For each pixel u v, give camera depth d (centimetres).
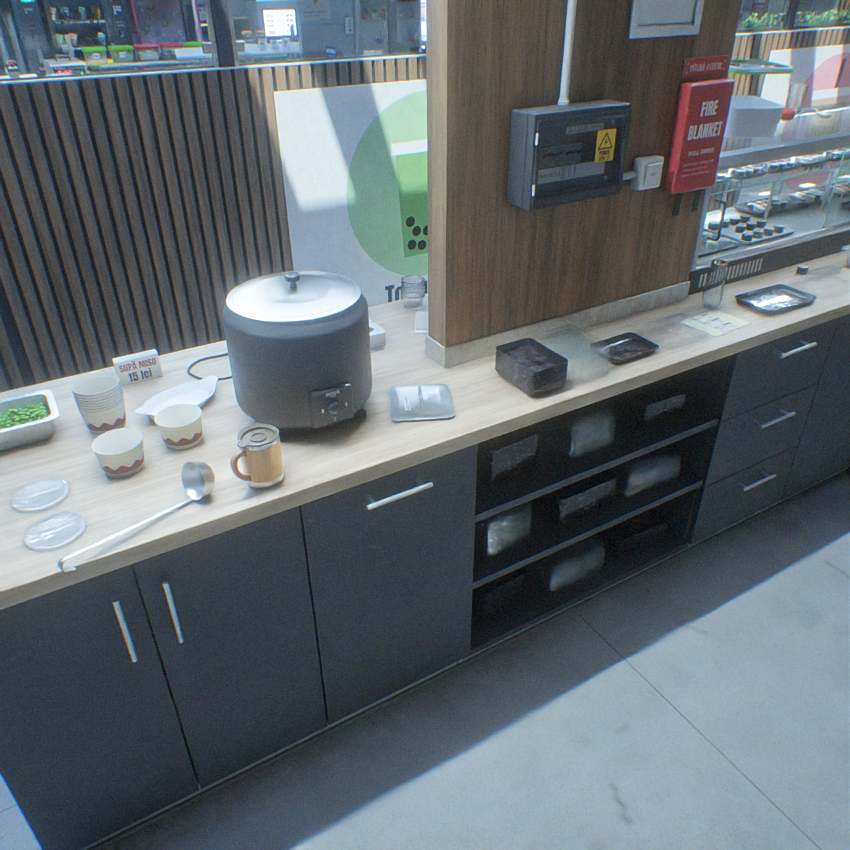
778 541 272.1
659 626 237.2
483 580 201.3
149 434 169.1
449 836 180.0
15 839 180.3
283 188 323.2
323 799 188.4
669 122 198.0
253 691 173.8
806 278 251.3
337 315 154.0
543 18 164.0
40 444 165.8
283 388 156.4
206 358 201.5
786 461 264.2
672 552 251.0
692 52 191.0
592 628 236.7
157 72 277.4
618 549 243.0
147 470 156.7
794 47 450.3
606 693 215.4
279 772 194.9
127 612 144.4
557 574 240.6
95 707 151.2
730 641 231.7
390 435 167.8
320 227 340.1
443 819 183.7
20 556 133.8
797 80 463.2
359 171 337.4
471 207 177.3
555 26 166.5
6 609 130.5
